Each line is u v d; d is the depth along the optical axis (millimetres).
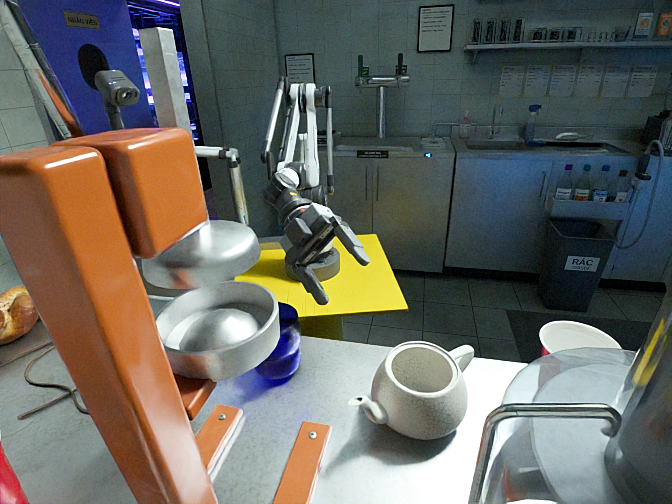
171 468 241
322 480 409
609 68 2224
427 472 413
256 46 2321
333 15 2465
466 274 2531
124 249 191
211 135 2017
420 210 2316
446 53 2410
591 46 2063
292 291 920
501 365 562
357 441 453
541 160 2030
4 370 584
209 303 378
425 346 494
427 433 423
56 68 2339
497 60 2358
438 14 2313
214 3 1829
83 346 185
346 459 432
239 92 2159
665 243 2060
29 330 664
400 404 428
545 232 2204
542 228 2197
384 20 2408
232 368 291
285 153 744
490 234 2292
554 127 2435
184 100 250
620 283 2299
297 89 830
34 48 190
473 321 2081
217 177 2128
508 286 2405
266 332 305
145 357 212
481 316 2120
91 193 168
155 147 198
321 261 952
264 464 429
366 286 929
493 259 2362
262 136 2516
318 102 844
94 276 173
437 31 2358
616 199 1932
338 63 2597
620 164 1939
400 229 2407
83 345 185
